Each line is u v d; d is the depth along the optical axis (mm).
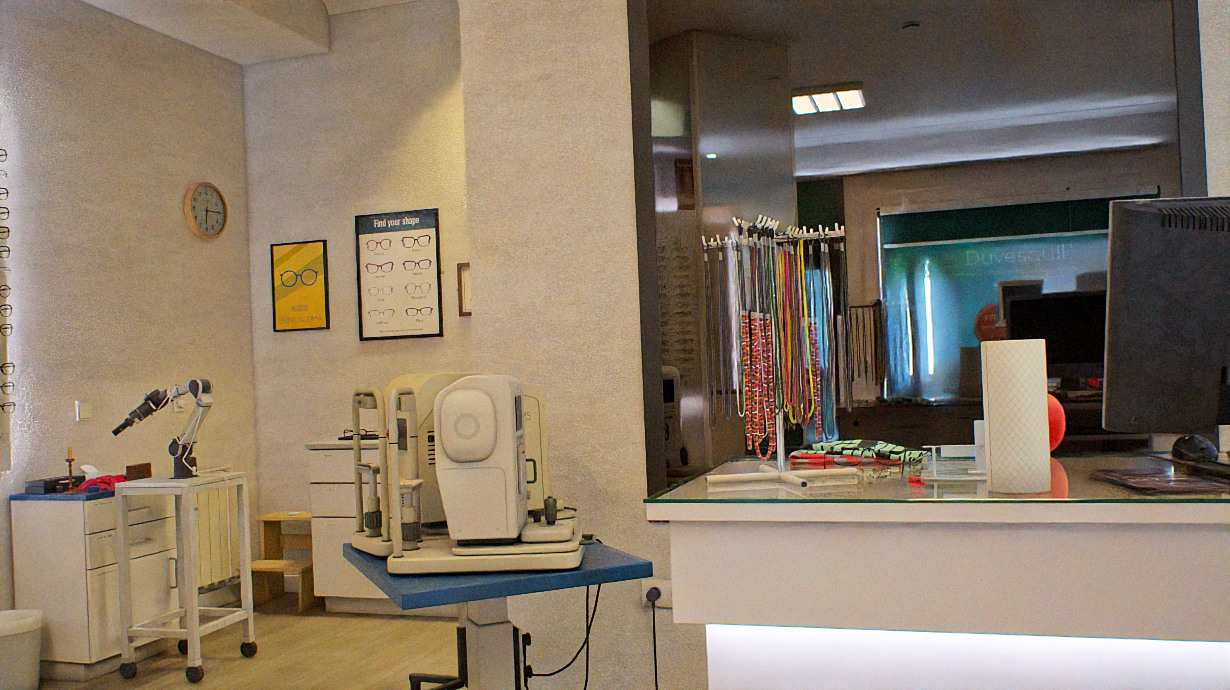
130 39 5055
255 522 5817
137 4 4846
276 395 5815
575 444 3257
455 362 5472
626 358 3204
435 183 5504
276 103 5807
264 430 5841
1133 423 1504
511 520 2434
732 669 1564
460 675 3786
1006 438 1426
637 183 3174
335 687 3985
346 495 5151
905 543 1447
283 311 5783
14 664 3984
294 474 5781
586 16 3239
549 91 3278
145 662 4440
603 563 2509
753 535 1513
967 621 1422
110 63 4925
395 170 5577
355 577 5138
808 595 1489
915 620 1443
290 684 4046
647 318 3166
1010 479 1423
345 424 5679
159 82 5235
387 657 4379
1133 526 1358
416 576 2442
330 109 5700
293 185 5775
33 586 4246
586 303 3243
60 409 4566
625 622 3209
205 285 5504
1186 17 2708
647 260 3165
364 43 5633
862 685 1505
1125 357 1493
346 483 5158
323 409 5721
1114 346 1502
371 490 2778
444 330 5491
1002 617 1408
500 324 3334
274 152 5813
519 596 3317
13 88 4396
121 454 4894
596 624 3238
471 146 3362
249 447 5795
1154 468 1581
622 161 3205
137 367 5015
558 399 3273
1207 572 1331
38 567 4237
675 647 3160
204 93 5556
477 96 3355
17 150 4404
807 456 1953
